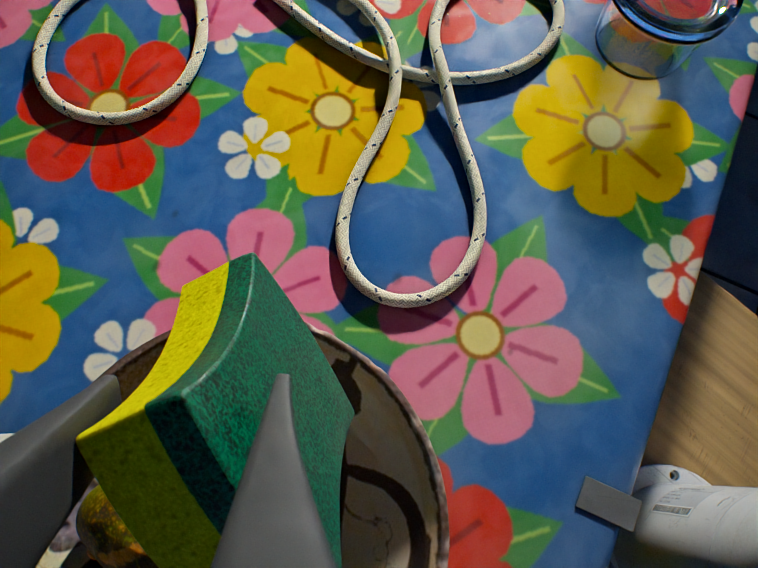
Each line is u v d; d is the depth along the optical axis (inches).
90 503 10.42
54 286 14.34
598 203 15.43
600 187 15.57
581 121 16.15
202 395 4.87
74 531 11.18
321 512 5.99
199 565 5.03
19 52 16.31
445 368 14.03
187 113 15.85
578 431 13.67
